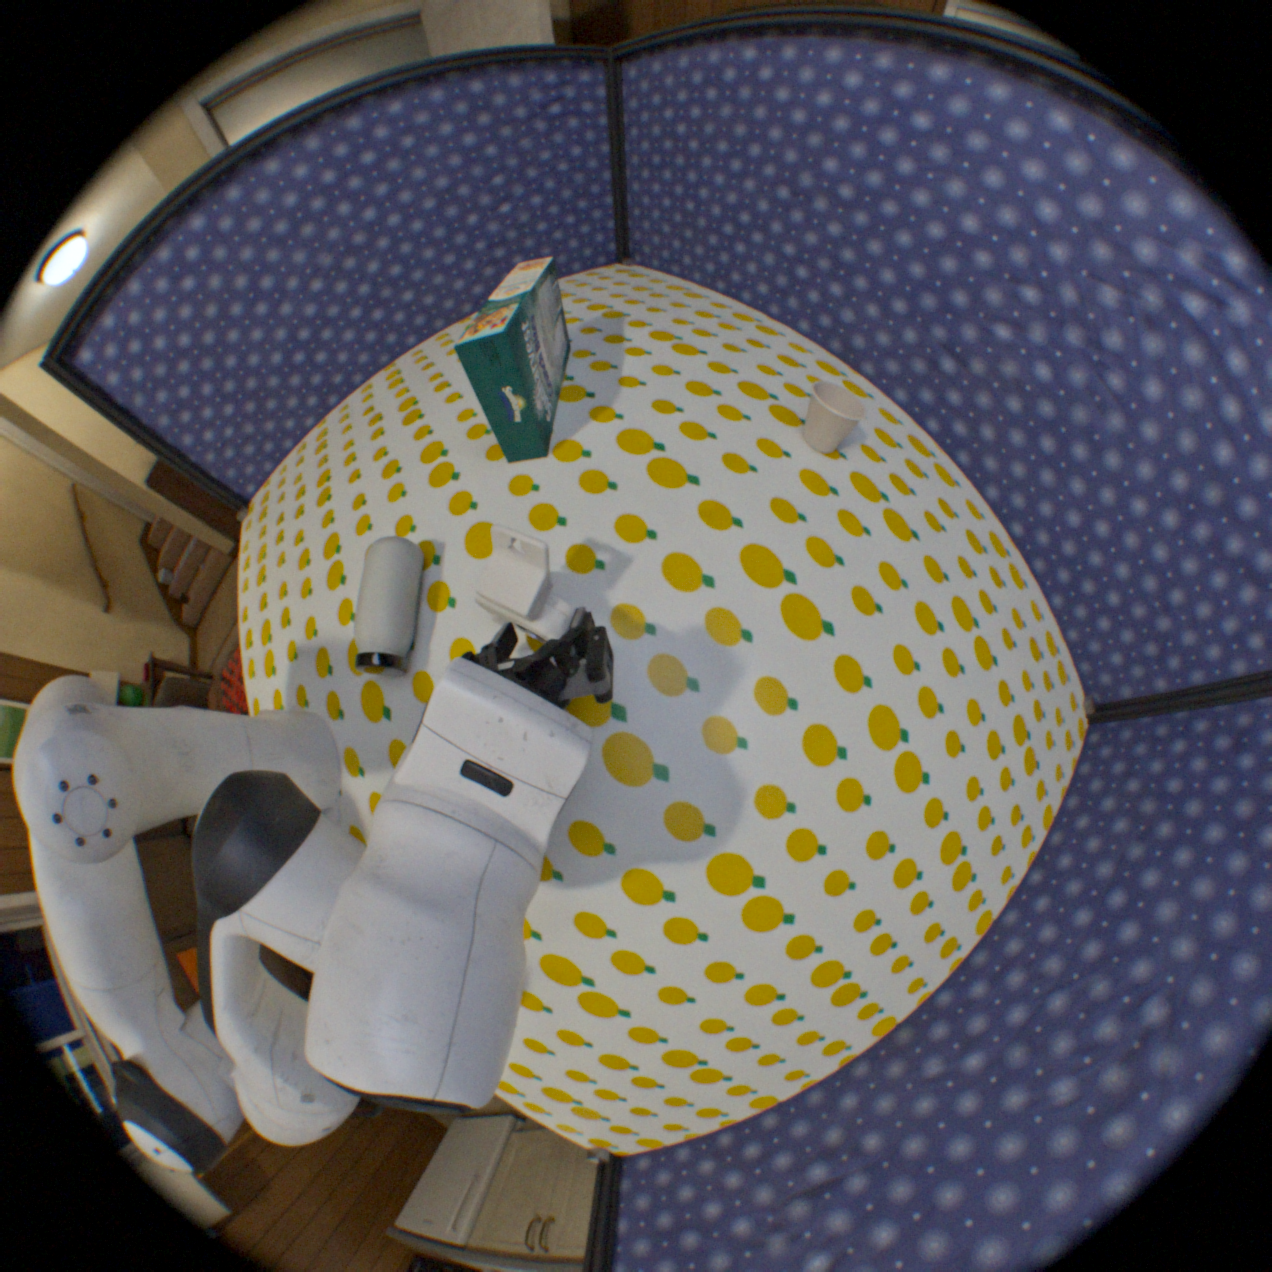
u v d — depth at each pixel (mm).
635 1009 264
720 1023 255
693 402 431
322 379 400
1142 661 176
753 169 190
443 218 251
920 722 335
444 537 386
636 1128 186
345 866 110
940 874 289
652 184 310
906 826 309
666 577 371
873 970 262
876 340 378
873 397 456
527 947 284
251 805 77
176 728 98
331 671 350
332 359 380
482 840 117
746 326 498
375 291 316
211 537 1040
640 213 412
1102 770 228
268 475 451
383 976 54
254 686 343
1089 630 286
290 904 70
